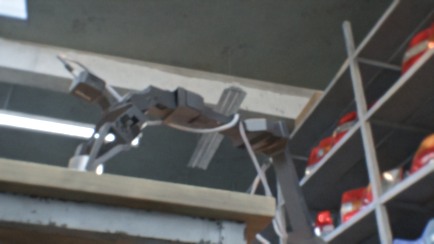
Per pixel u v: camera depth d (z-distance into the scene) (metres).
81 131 4.502
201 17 4.180
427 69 2.705
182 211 0.656
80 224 0.617
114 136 0.726
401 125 3.186
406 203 2.834
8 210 0.603
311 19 4.203
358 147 3.469
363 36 4.389
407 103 2.991
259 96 4.827
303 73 4.846
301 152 4.645
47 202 0.622
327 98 3.888
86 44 4.471
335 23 4.247
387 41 3.307
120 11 4.113
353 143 3.424
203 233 0.655
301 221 1.005
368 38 3.249
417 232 3.239
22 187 0.605
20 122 4.371
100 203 0.641
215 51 4.560
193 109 0.864
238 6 4.071
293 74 4.860
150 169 6.656
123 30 4.313
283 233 1.001
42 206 0.617
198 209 0.648
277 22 4.233
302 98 4.970
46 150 6.188
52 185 0.602
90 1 4.015
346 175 3.816
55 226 0.609
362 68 3.558
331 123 4.197
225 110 4.308
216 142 4.751
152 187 0.636
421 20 3.132
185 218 0.661
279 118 4.795
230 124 0.933
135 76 4.549
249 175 6.819
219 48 4.523
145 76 4.581
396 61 3.480
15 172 0.598
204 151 4.952
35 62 4.334
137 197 0.623
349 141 3.402
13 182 0.593
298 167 4.877
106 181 0.624
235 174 6.797
